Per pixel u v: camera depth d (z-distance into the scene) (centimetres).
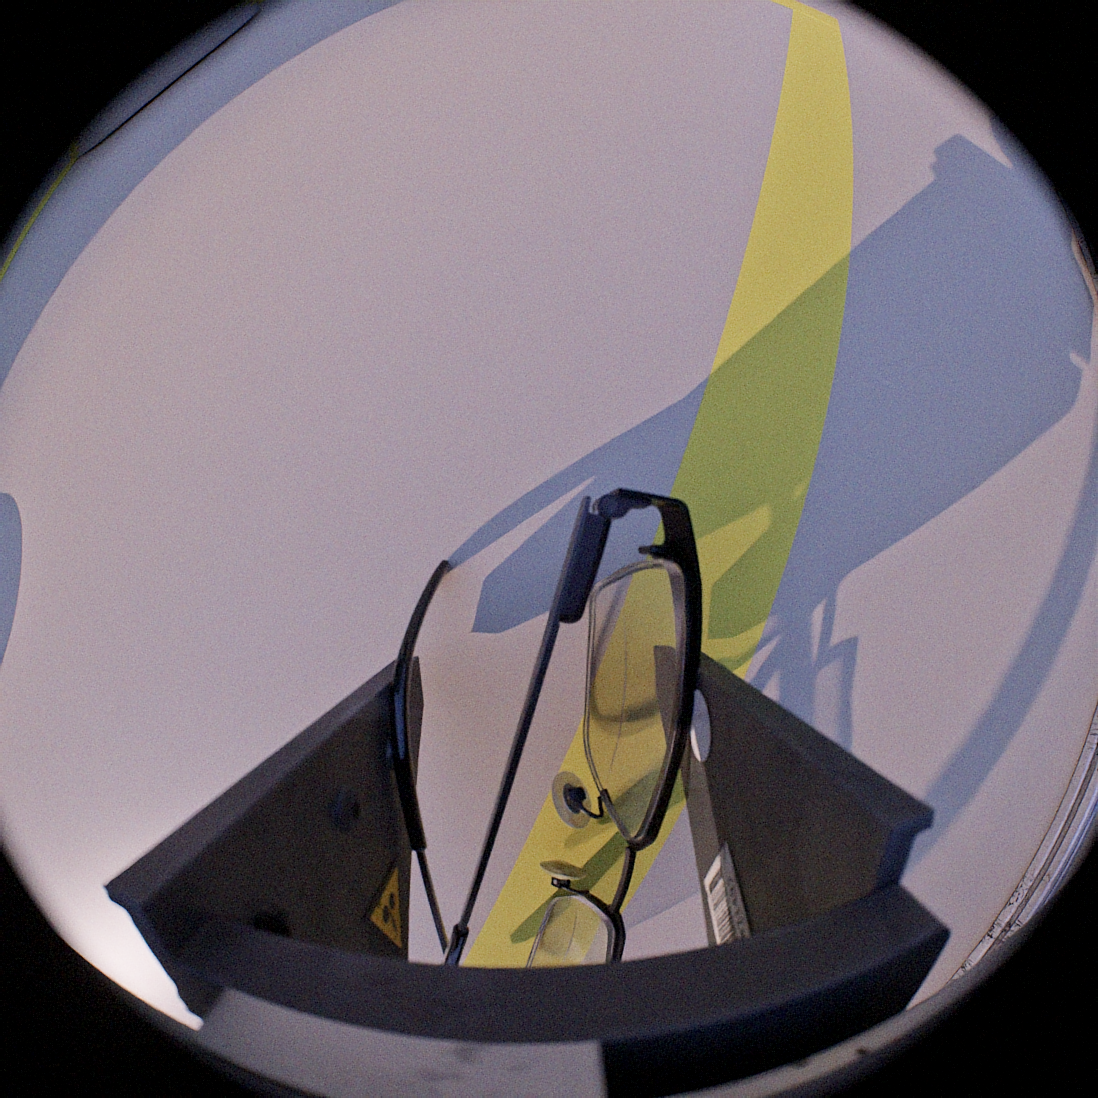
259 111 11.7
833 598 10.0
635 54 11.1
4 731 10.9
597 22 11.3
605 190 10.7
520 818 10.0
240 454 10.7
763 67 10.9
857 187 10.5
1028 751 9.3
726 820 5.7
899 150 10.6
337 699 10.3
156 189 11.8
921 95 10.7
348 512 10.5
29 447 11.4
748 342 10.3
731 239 10.5
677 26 11.2
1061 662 9.4
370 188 11.0
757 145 10.7
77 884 10.3
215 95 12.2
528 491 10.4
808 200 10.5
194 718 10.4
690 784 7.6
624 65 11.1
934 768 9.5
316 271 10.9
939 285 10.2
